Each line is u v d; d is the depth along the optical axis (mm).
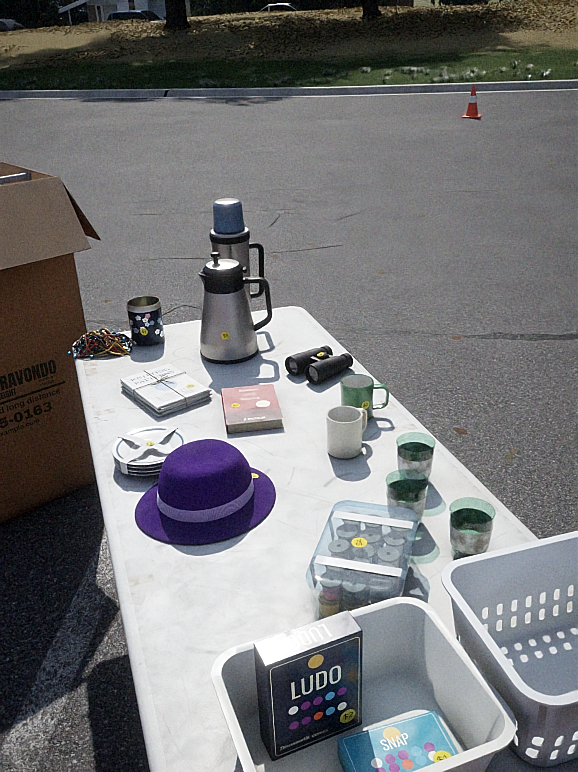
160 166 9075
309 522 1453
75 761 1836
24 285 2493
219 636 1195
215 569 1339
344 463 1637
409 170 8309
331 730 1011
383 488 1547
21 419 2639
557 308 4425
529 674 1101
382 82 15899
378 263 5326
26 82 19044
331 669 961
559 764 974
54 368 2663
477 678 964
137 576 1330
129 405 1918
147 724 1052
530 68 16097
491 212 6511
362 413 1701
